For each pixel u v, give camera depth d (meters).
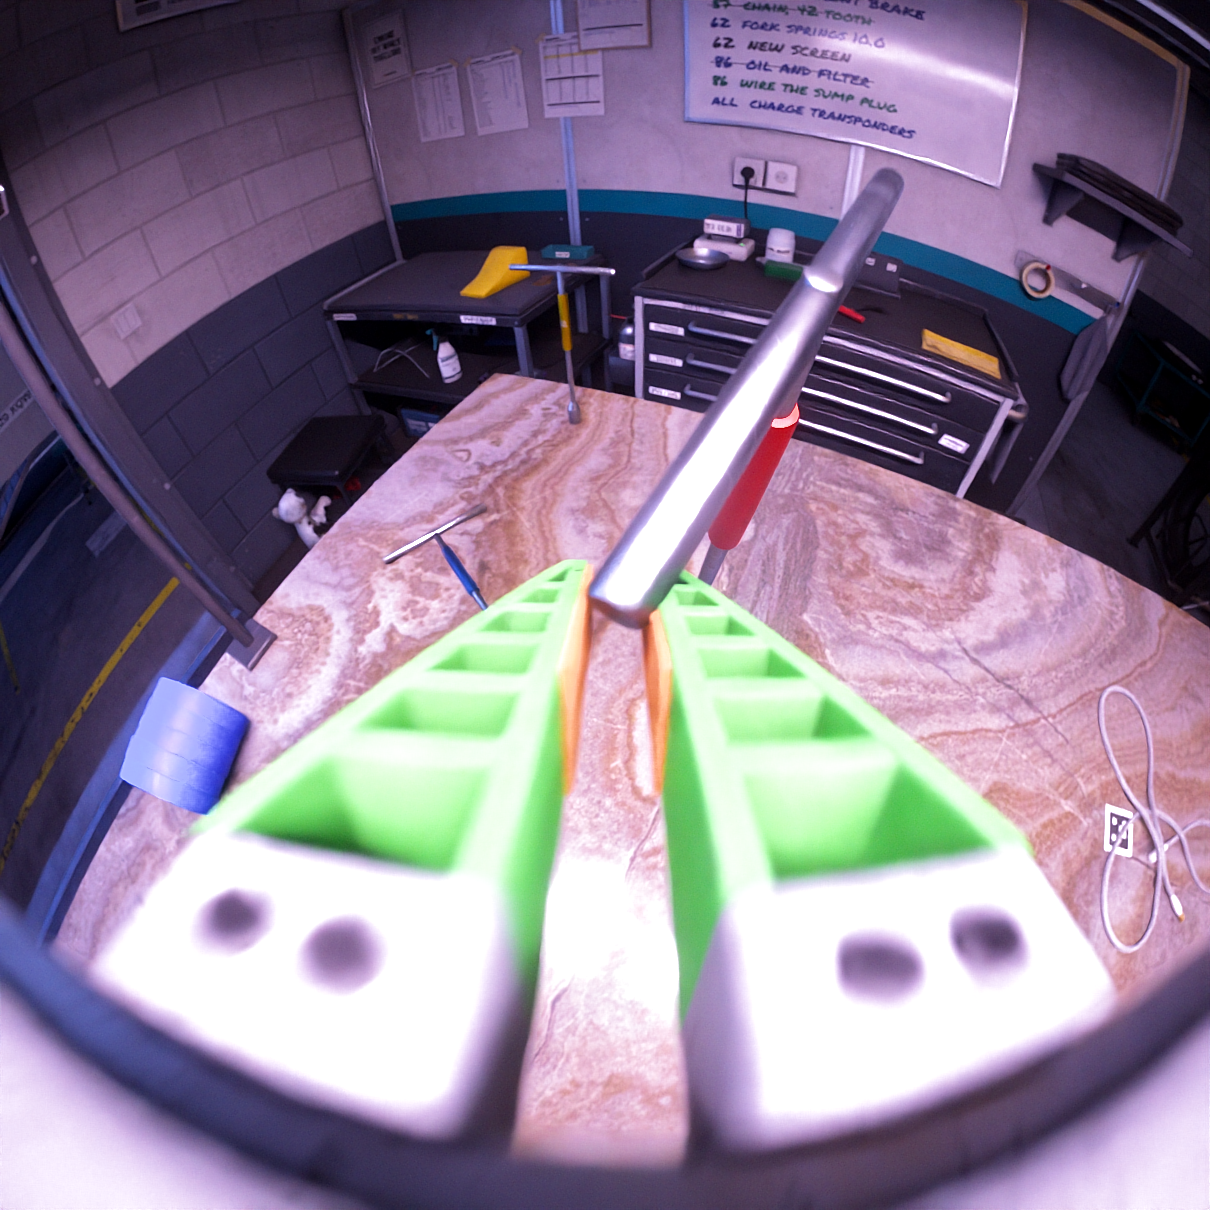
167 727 0.385
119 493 0.343
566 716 0.054
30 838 1.085
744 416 0.073
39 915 0.906
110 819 1.190
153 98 0.553
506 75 1.010
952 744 0.452
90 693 1.500
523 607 0.069
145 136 0.622
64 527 2.284
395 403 2.177
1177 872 0.290
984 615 0.541
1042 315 0.929
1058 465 2.014
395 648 0.565
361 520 0.699
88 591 1.872
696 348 1.089
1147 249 0.561
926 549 0.610
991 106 0.565
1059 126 0.493
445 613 0.591
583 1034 0.329
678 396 1.220
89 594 1.857
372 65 1.021
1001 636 0.521
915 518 0.644
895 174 0.094
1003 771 0.424
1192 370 1.715
